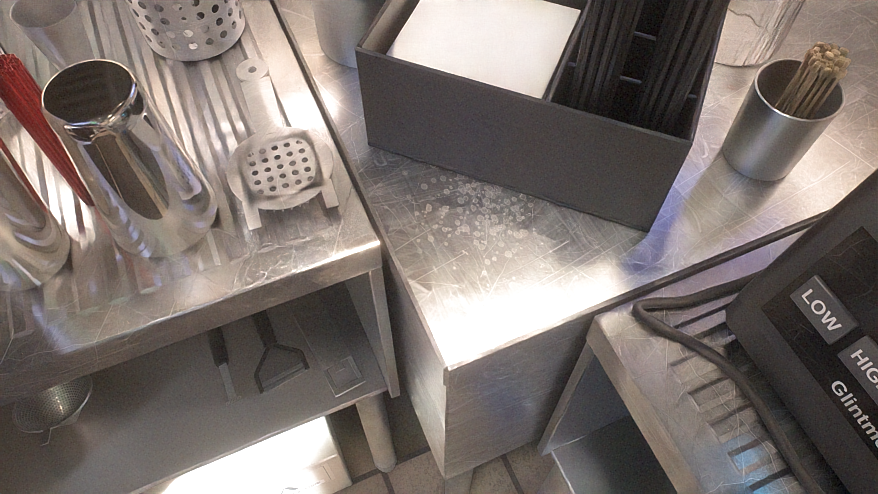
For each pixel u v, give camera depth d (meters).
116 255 0.498
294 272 0.495
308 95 0.589
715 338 0.468
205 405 0.797
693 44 0.383
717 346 0.462
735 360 0.460
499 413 0.621
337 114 0.578
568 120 0.449
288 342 0.840
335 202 0.511
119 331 0.469
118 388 0.807
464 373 0.476
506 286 0.489
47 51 0.498
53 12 0.511
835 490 0.414
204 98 0.586
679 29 0.376
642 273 0.496
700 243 0.510
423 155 0.541
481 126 0.486
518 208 0.526
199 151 0.551
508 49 0.511
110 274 0.489
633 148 0.447
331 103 0.584
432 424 0.675
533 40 0.516
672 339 0.465
